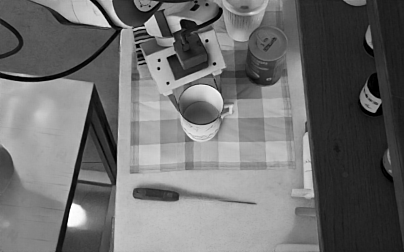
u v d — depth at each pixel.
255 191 1.190
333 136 0.781
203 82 1.284
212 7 1.039
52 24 2.343
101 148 1.653
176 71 1.074
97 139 1.593
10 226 1.252
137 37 1.322
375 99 0.745
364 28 0.844
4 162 1.269
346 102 0.800
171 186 1.196
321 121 0.790
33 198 1.274
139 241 1.154
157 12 1.023
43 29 2.335
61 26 2.339
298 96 1.269
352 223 0.737
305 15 0.853
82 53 2.291
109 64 2.271
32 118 1.346
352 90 0.807
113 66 2.268
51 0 0.973
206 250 1.146
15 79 0.790
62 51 2.296
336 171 0.763
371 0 0.501
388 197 0.749
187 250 1.146
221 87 1.279
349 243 0.727
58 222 1.254
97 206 2.059
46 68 2.268
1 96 1.368
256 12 1.201
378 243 0.727
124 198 1.188
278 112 1.255
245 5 1.206
